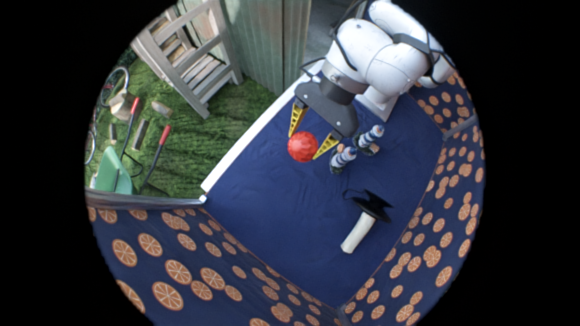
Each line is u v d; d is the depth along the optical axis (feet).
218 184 1.839
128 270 0.421
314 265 1.716
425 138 1.927
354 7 0.438
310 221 1.785
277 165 1.869
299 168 1.864
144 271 0.514
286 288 1.492
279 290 1.360
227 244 1.511
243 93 5.260
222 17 2.695
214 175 1.863
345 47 0.624
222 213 1.795
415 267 1.183
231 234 1.763
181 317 0.450
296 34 2.874
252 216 1.792
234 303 0.814
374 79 0.609
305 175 1.854
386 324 0.889
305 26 2.819
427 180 1.844
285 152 1.889
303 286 1.679
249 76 5.359
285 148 1.895
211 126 5.100
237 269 1.227
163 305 0.434
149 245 0.694
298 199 1.818
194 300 0.617
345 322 1.287
